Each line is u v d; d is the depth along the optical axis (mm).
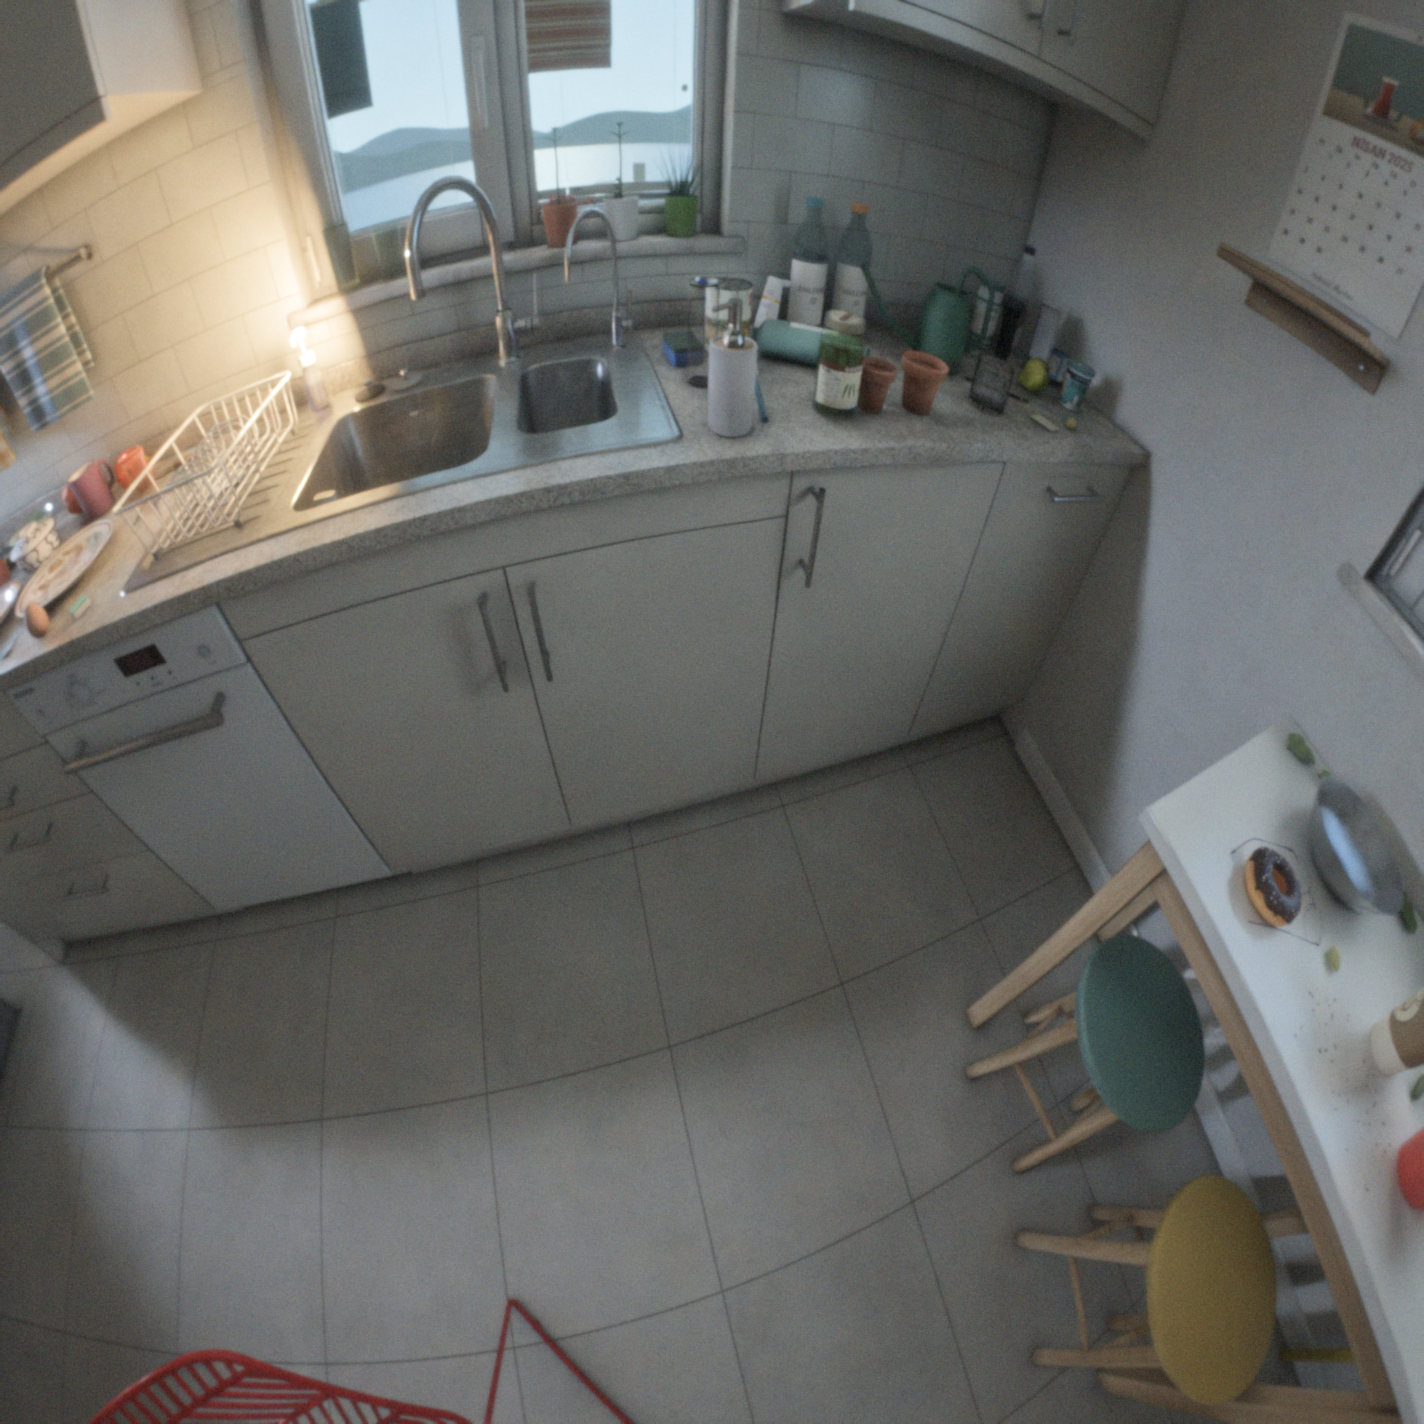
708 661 1059
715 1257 884
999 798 1533
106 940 1044
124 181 512
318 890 1138
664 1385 741
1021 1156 949
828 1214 933
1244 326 695
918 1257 875
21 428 623
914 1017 1171
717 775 1321
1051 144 997
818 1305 831
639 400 865
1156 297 870
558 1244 876
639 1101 1054
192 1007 1009
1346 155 396
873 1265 872
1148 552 1056
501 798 1132
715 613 985
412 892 1283
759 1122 1040
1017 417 973
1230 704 893
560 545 797
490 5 654
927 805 1513
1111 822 1281
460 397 964
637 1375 748
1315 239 504
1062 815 1458
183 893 982
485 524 732
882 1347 779
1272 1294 434
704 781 1321
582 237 1015
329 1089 979
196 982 1047
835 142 949
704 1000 1189
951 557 1072
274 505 700
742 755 1299
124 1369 496
